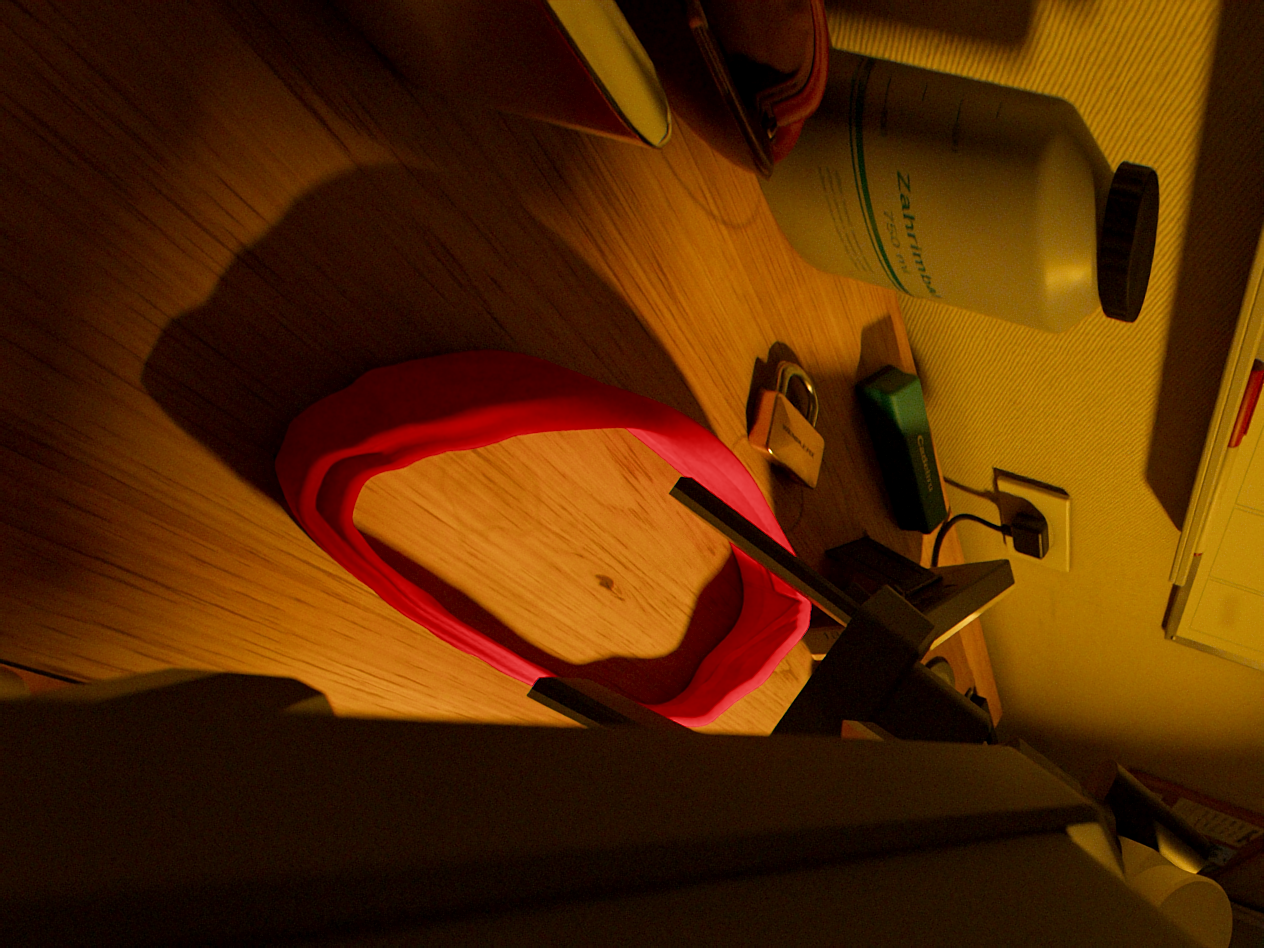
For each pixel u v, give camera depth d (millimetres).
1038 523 439
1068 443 380
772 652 279
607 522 212
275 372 131
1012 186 192
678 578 248
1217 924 215
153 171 109
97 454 114
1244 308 232
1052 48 217
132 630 125
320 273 132
